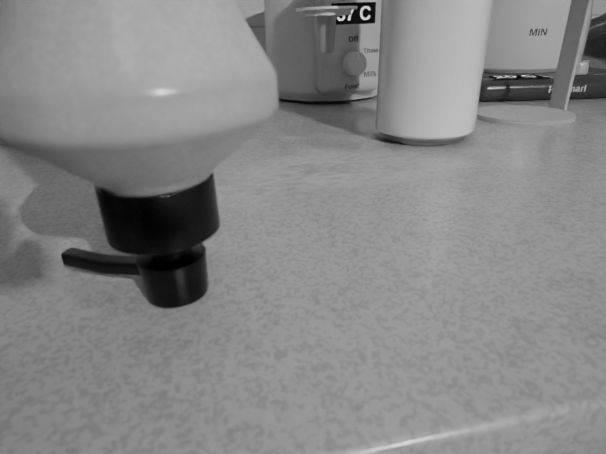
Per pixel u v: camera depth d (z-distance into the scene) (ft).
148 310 0.402
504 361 0.326
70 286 0.445
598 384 0.303
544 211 0.579
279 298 0.413
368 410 0.289
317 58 1.339
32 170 0.840
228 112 0.280
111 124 0.250
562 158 0.797
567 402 0.290
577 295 0.401
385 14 0.851
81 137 0.252
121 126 0.251
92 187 0.734
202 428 0.280
